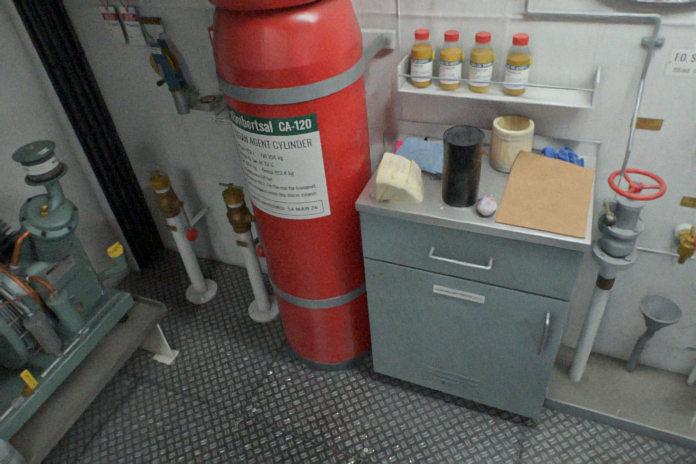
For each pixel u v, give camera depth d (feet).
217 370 6.911
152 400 6.645
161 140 7.304
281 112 4.338
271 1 3.821
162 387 6.785
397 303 5.423
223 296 7.974
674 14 4.021
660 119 4.529
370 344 6.660
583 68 4.525
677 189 4.858
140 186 8.181
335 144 4.652
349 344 6.372
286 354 7.007
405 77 5.085
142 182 8.095
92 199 7.631
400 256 4.972
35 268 5.409
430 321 5.394
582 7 4.238
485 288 4.794
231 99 4.521
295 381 6.662
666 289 5.576
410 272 5.055
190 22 5.859
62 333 5.871
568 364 6.461
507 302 4.794
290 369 6.813
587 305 6.136
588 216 4.292
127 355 6.102
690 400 5.945
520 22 4.494
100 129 7.394
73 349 5.886
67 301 5.251
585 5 4.221
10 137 6.317
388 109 5.548
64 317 5.307
